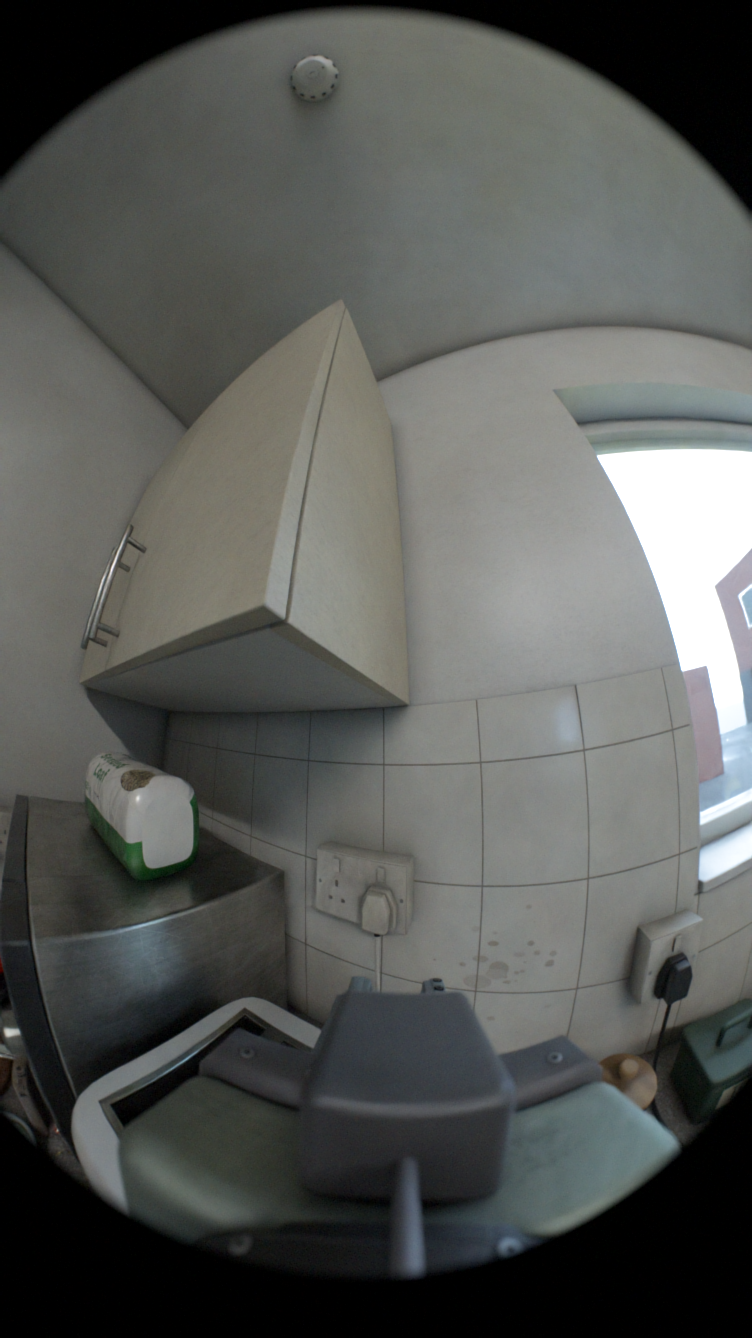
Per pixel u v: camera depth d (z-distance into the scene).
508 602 0.366
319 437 0.205
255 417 0.254
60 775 0.377
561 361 0.433
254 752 0.502
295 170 0.193
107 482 0.540
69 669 0.443
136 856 0.211
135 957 0.127
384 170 0.204
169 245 0.270
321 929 0.335
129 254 0.234
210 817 0.512
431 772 0.346
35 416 0.284
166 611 0.200
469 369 0.565
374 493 0.351
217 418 0.385
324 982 0.300
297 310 0.530
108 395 0.489
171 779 0.288
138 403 0.602
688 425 0.296
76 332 0.312
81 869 0.170
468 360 0.581
